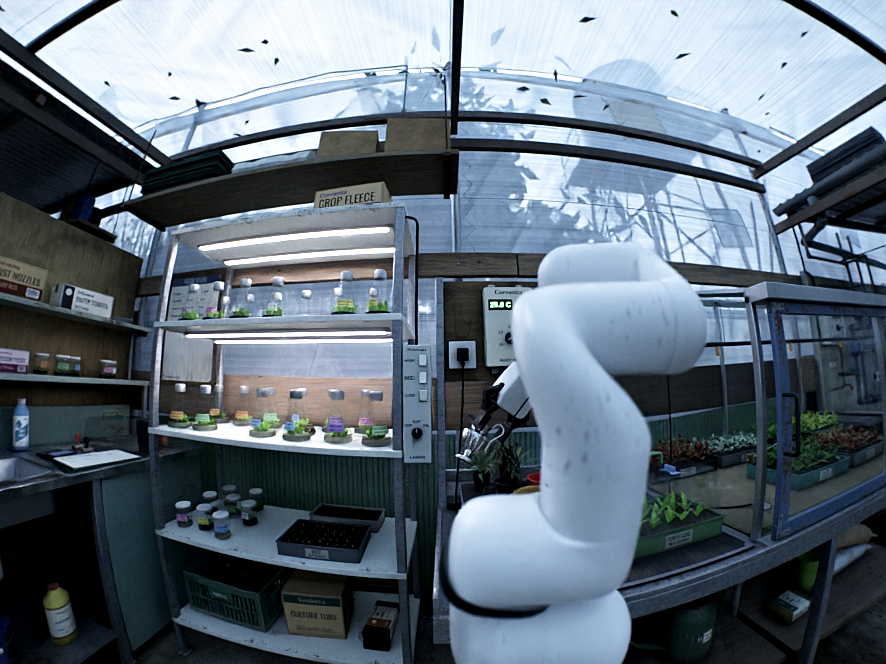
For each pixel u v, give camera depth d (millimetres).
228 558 1140
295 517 1177
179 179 1164
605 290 234
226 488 1177
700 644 572
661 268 256
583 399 184
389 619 923
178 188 1143
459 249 1528
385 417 1356
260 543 910
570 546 182
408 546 1001
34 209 771
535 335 214
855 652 403
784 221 1464
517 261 1470
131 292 1421
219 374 1338
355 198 1121
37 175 1160
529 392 221
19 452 633
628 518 176
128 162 1395
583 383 186
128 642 620
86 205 1242
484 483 1115
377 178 1281
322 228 1123
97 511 689
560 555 181
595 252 315
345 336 1249
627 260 299
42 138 925
